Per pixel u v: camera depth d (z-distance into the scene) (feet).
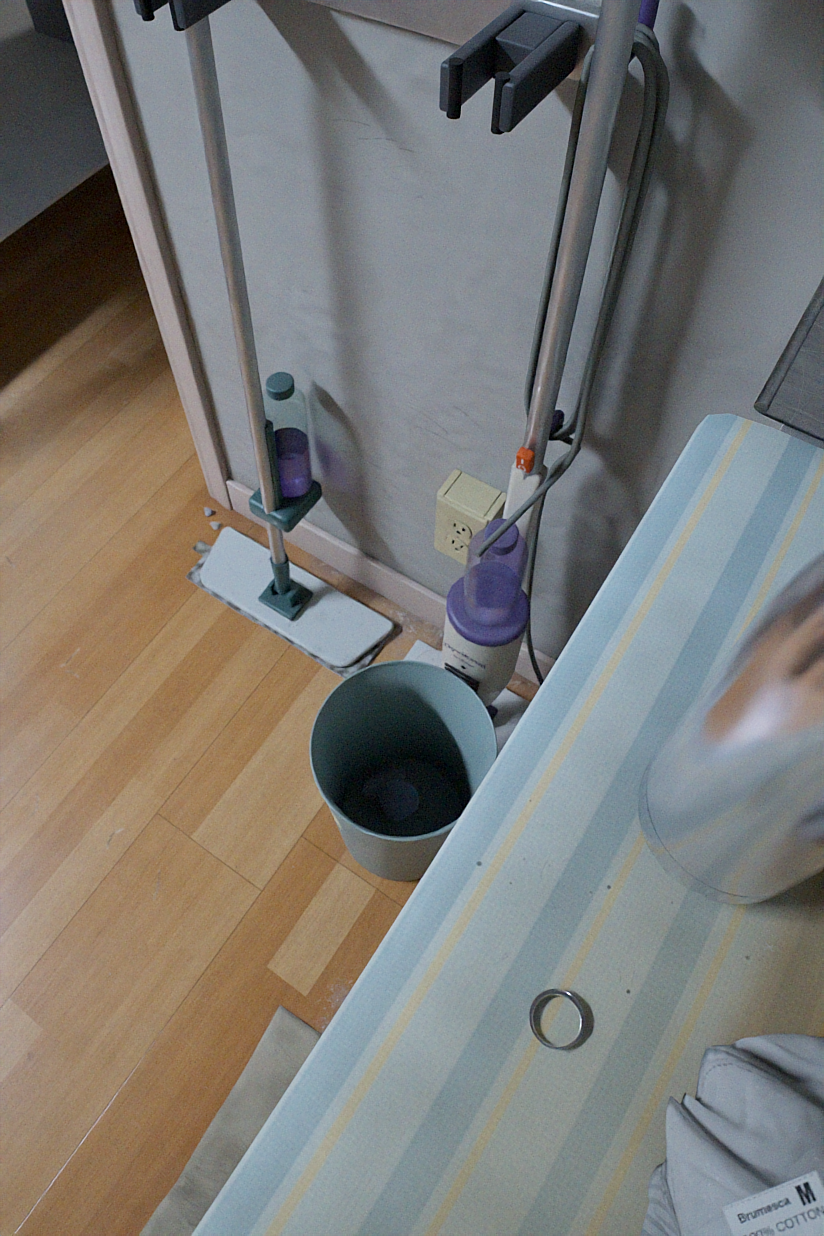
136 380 5.703
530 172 2.298
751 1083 0.879
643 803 1.095
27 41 6.830
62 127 6.083
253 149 2.853
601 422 2.835
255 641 4.620
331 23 2.312
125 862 4.010
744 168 1.946
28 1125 3.428
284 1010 3.637
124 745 4.326
